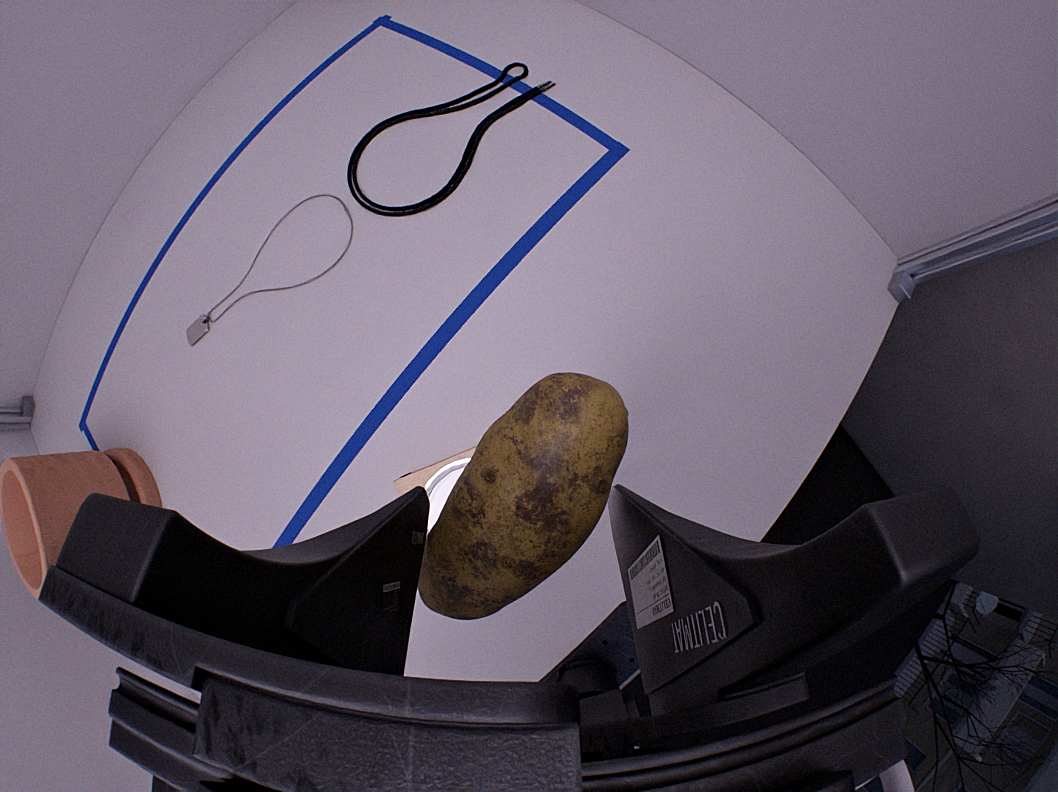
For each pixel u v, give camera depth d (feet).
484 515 0.409
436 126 1.364
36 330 1.194
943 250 1.041
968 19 0.339
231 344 1.335
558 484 0.399
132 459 1.251
